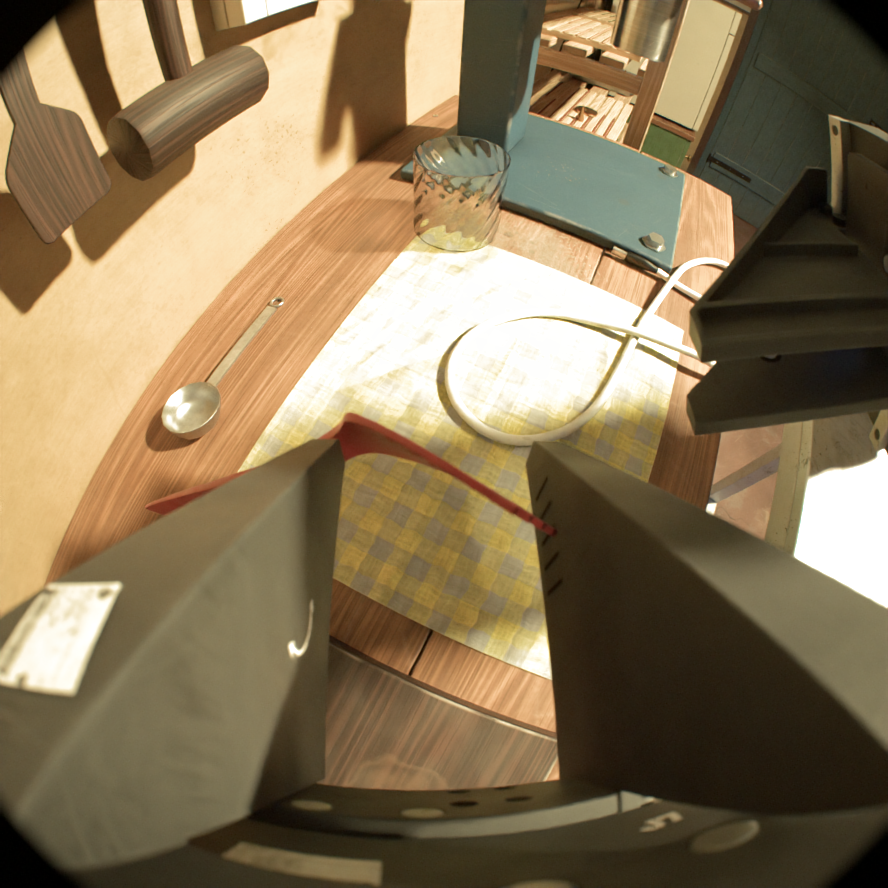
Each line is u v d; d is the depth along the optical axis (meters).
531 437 0.284
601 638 0.055
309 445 0.088
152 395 0.296
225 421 0.289
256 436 0.286
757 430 1.274
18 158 0.076
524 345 0.321
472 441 0.289
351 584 0.250
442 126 0.462
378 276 0.345
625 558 0.050
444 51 0.417
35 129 0.075
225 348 0.314
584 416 0.292
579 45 0.438
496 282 0.345
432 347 0.317
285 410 0.293
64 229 0.129
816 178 0.084
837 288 0.070
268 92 0.248
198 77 0.137
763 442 1.257
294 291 0.338
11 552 0.187
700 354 0.075
